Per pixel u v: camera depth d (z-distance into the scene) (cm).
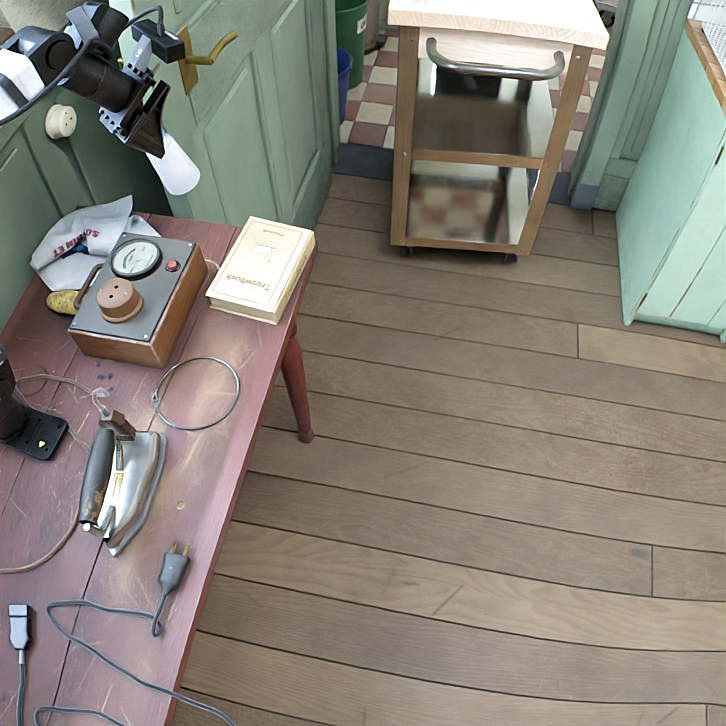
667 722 127.7
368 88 266.8
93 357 95.0
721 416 175.6
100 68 69.4
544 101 175.4
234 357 95.2
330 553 153.0
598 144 199.2
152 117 79.3
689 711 128.7
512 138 164.9
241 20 119.5
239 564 151.3
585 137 208.3
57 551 77.7
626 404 178.0
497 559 152.4
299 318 194.9
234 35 105.8
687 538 154.9
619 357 187.2
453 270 206.9
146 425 88.4
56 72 62.8
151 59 89.9
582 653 139.5
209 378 93.0
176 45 71.1
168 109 99.6
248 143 140.4
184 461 85.3
